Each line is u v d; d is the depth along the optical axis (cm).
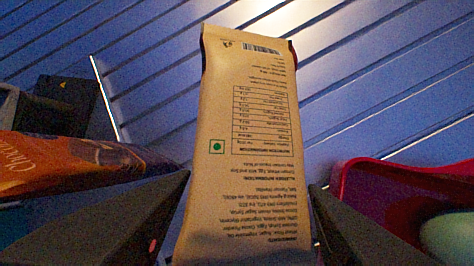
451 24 25.4
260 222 8.3
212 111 9.5
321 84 25.4
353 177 21.8
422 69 23.7
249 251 8.3
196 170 8.5
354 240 5.7
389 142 22.7
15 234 74.2
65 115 27.5
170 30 31.3
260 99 10.3
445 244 15.8
